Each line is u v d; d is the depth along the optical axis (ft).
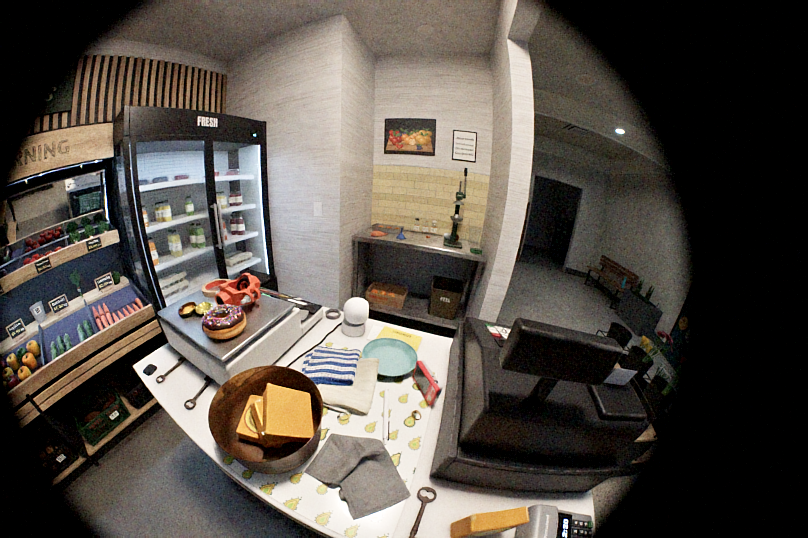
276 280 7.489
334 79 4.136
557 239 16.194
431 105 5.423
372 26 3.624
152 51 2.624
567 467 0.548
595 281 10.974
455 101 5.039
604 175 8.696
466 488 0.839
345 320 2.255
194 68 3.999
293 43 3.938
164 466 2.691
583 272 12.351
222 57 4.465
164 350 1.802
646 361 1.787
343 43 3.632
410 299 7.806
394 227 7.531
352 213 6.366
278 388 1.182
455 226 5.967
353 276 7.162
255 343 1.535
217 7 2.141
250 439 1.080
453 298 6.233
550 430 0.588
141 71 2.731
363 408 1.358
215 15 2.404
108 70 1.930
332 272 6.455
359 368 1.671
